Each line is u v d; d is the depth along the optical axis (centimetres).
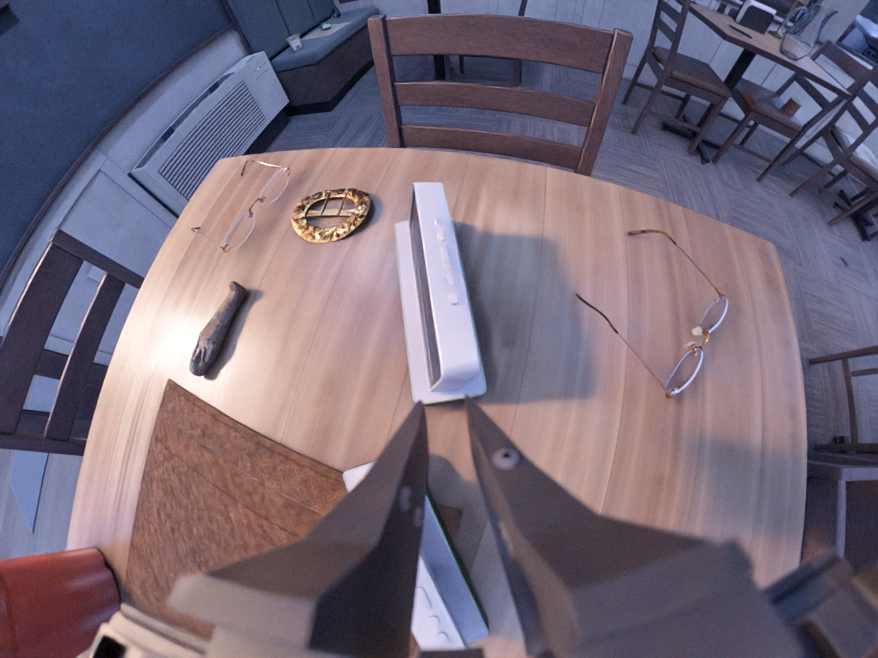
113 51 58.0
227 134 121.4
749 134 112.6
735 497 15.0
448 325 16.5
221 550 18.1
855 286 78.8
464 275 23.7
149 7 60.8
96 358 88.6
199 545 18.3
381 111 158.1
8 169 40.4
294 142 158.3
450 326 16.5
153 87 82.1
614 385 20.7
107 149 74.1
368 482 6.2
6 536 75.7
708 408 18.4
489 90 40.6
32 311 24.8
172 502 19.9
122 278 40.3
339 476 20.2
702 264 23.2
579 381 21.2
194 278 30.0
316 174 33.1
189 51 89.7
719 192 112.4
